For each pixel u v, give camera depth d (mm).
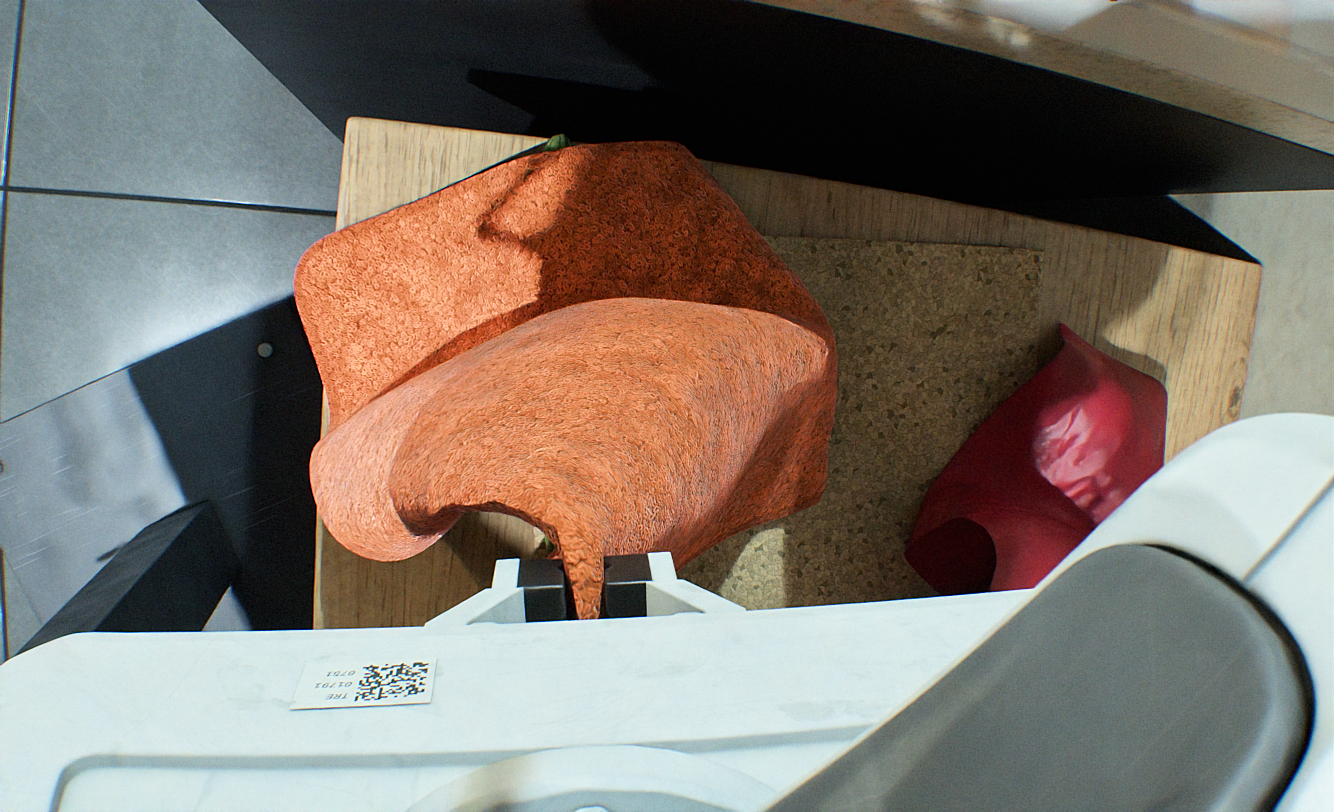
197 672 141
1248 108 308
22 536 1159
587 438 233
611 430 240
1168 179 486
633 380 264
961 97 380
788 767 124
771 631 154
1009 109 387
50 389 1148
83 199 1117
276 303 1186
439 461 239
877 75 365
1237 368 465
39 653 144
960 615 157
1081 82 321
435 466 239
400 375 366
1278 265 453
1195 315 453
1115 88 321
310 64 463
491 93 513
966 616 157
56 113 1090
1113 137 405
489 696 137
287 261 1191
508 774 99
